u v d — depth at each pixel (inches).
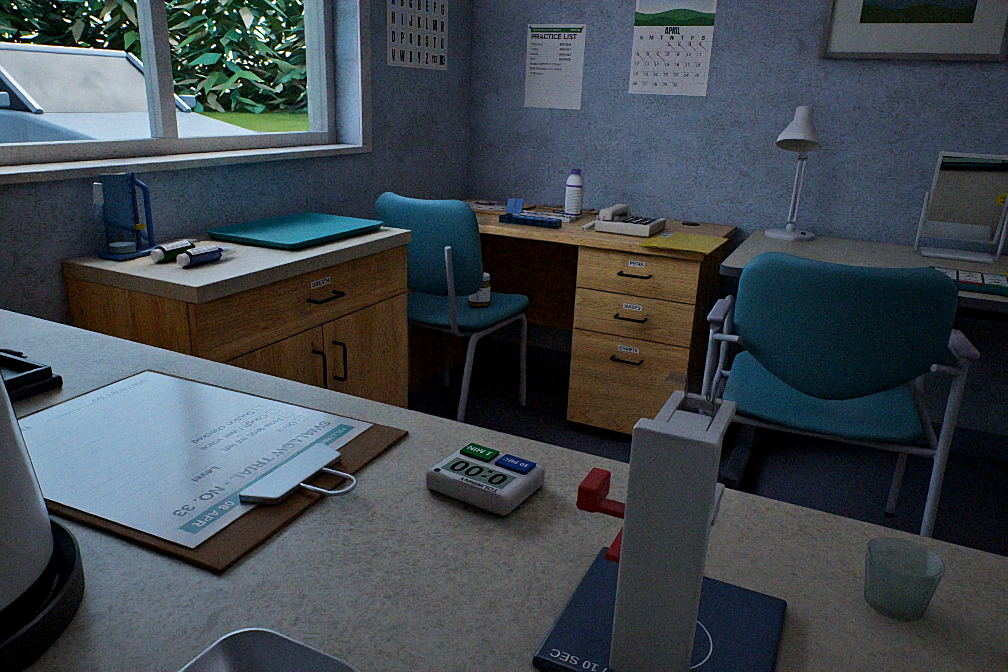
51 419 26.02
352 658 15.96
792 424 73.69
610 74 114.78
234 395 28.61
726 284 115.69
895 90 99.03
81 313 66.40
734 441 108.30
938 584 19.24
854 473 100.29
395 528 20.73
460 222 92.09
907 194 101.68
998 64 93.48
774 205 109.52
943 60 95.85
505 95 123.18
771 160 108.04
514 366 134.42
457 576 18.79
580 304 102.42
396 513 21.46
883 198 103.07
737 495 23.18
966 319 102.63
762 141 107.88
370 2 97.87
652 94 112.85
